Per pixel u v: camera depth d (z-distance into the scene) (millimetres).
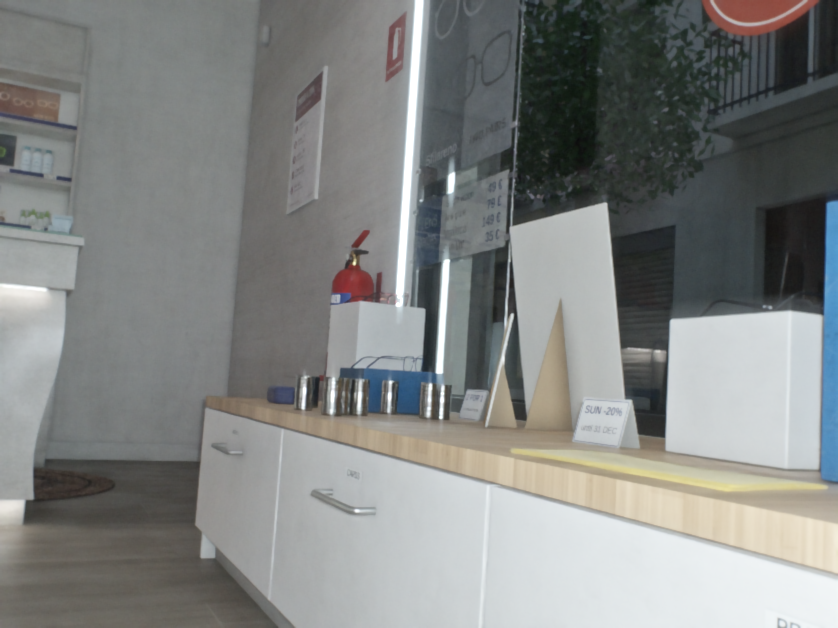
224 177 4816
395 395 1779
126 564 2131
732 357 986
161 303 4620
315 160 3559
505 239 1911
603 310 1442
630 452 1035
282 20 4416
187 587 1944
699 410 1029
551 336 1533
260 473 1698
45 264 2510
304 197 3658
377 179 2891
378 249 2818
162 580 1994
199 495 2252
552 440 1190
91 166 4492
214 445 1956
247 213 4737
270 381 3926
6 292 2508
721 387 998
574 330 1519
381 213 2825
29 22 4170
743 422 961
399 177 2709
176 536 2531
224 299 4780
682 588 602
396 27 2860
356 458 1217
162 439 4585
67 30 4248
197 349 4696
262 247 4330
